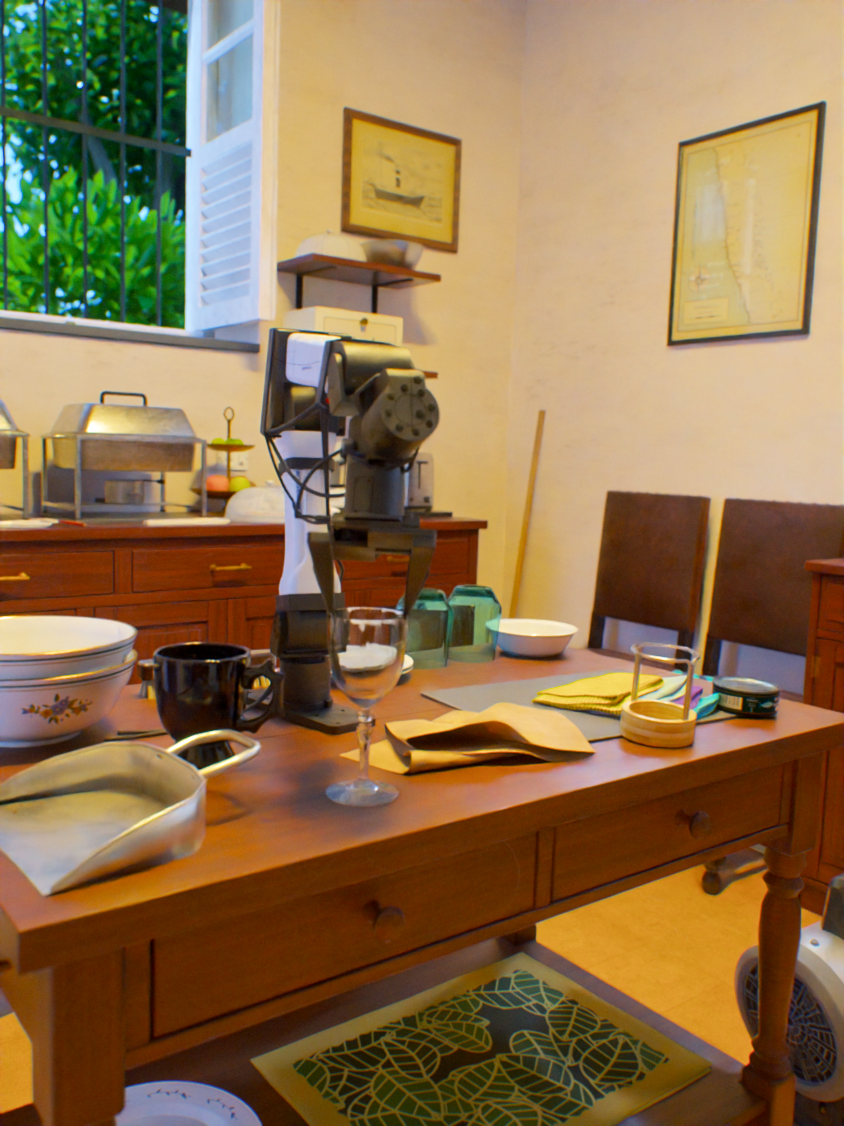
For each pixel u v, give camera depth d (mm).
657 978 2074
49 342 2794
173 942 761
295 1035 1424
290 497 1146
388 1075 1333
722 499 3088
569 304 3580
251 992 808
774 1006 1313
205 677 958
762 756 1151
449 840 870
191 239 3414
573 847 1027
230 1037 1414
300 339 1115
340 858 801
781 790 1255
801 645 2724
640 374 3330
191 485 3097
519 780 986
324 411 994
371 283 3361
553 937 2237
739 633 2881
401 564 2982
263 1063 1350
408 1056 1376
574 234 3547
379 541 901
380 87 3356
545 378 3693
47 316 3129
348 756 1039
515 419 3833
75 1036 713
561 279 3607
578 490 3580
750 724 1227
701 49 3086
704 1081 1349
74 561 2389
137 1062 753
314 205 3252
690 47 3118
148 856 753
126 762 915
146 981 751
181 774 860
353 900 861
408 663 1410
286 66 3140
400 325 3227
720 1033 1881
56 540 2342
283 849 797
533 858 992
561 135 3579
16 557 2306
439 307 3603
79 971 709
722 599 2928
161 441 2604
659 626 3125
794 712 1294
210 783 948
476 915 953
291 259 3084
